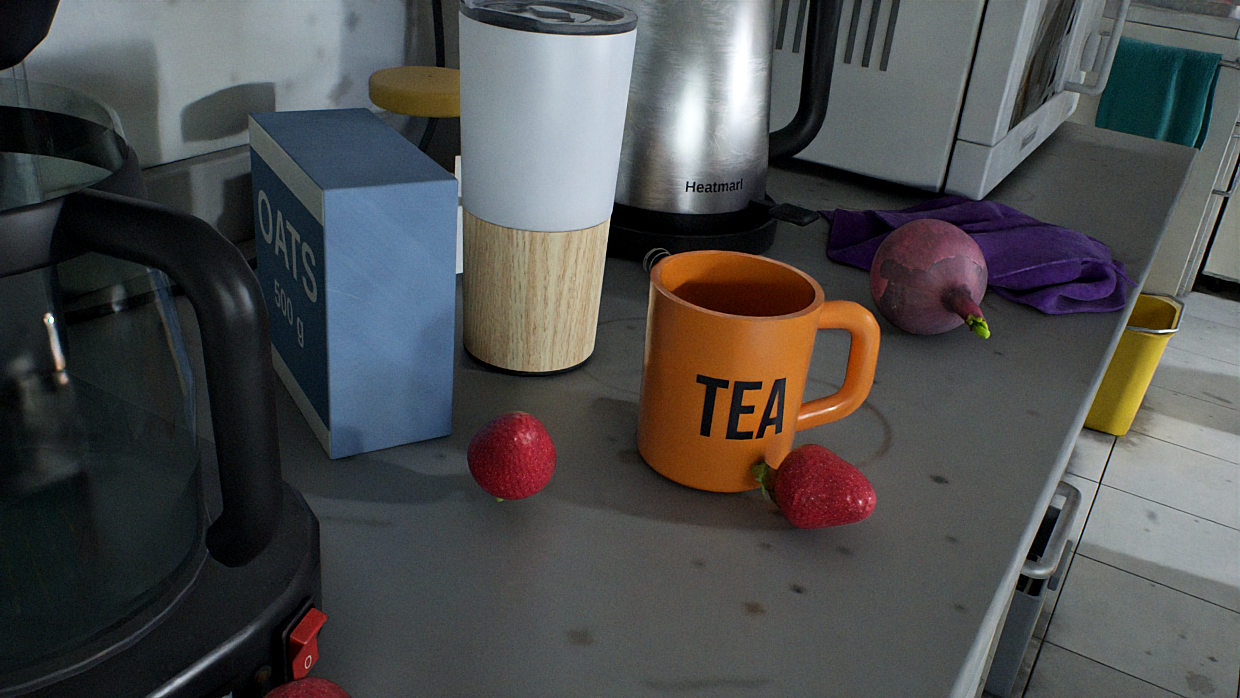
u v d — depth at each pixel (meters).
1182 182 1.096
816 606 0.440
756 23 0.724
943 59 0.887
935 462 0.551
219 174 0.680
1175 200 1.036
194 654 0.325
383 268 0.470
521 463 0.450
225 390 0.280
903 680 0.406
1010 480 0.543
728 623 0.425
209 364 0.279
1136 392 2.447
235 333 0.273
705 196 0.748
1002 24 0.855
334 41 0.755
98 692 0.308
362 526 0.457
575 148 0.531
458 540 0.455
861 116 0.937
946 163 0.917
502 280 0.563
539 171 0.532
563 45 0.503
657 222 0.752
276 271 0.529
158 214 0.271
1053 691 1.720
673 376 0.485
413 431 0.515
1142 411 2.633
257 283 0.277
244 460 0.289
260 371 0.281
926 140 0.916
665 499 0.497
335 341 0.473
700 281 0.532
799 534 0.483
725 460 0.494
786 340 0.472
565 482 0.502
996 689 1.689
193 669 0.321
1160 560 2.074
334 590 0.419
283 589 0.355
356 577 0.427
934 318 0.662
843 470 0.468
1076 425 0.605
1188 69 2.356
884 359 0.654
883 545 0.482
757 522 0.488
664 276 0.511
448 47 0.863
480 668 0.390
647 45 0.715
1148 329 2.358
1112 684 1.748
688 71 0.715
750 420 0.486
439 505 0.476
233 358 0.276
